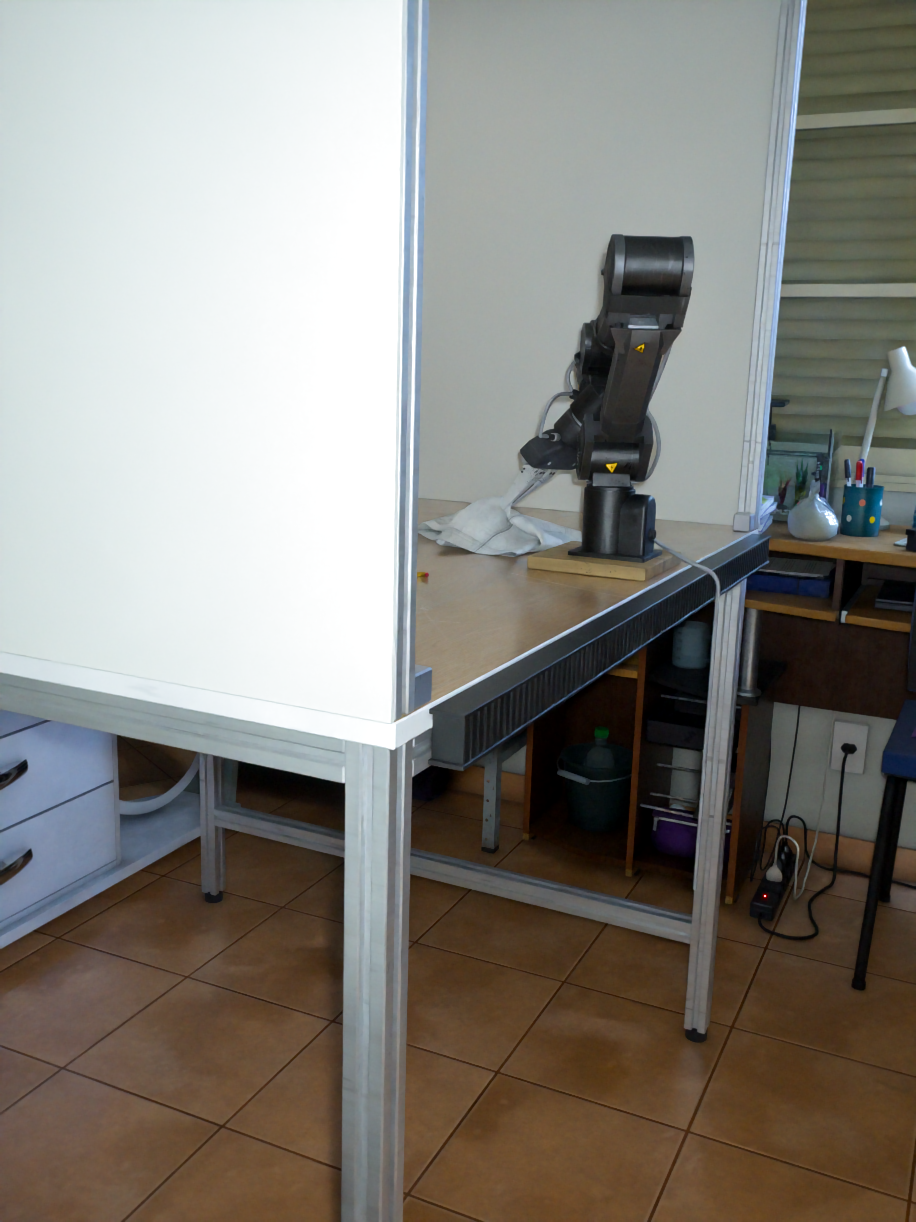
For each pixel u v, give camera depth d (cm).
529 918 245.5
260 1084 187.5
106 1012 206.6
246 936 234.6
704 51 176.8
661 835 266.6
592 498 142.9
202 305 81.7
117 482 88.2
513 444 202.6
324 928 238.7
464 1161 171.0
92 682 94.0
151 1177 166.1
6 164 87.3
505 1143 175.2
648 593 131.8
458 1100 184.9
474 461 206.5
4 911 219.2
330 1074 190.6
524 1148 174.2
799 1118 183.2
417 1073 191.5
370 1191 91.9
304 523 81.2
